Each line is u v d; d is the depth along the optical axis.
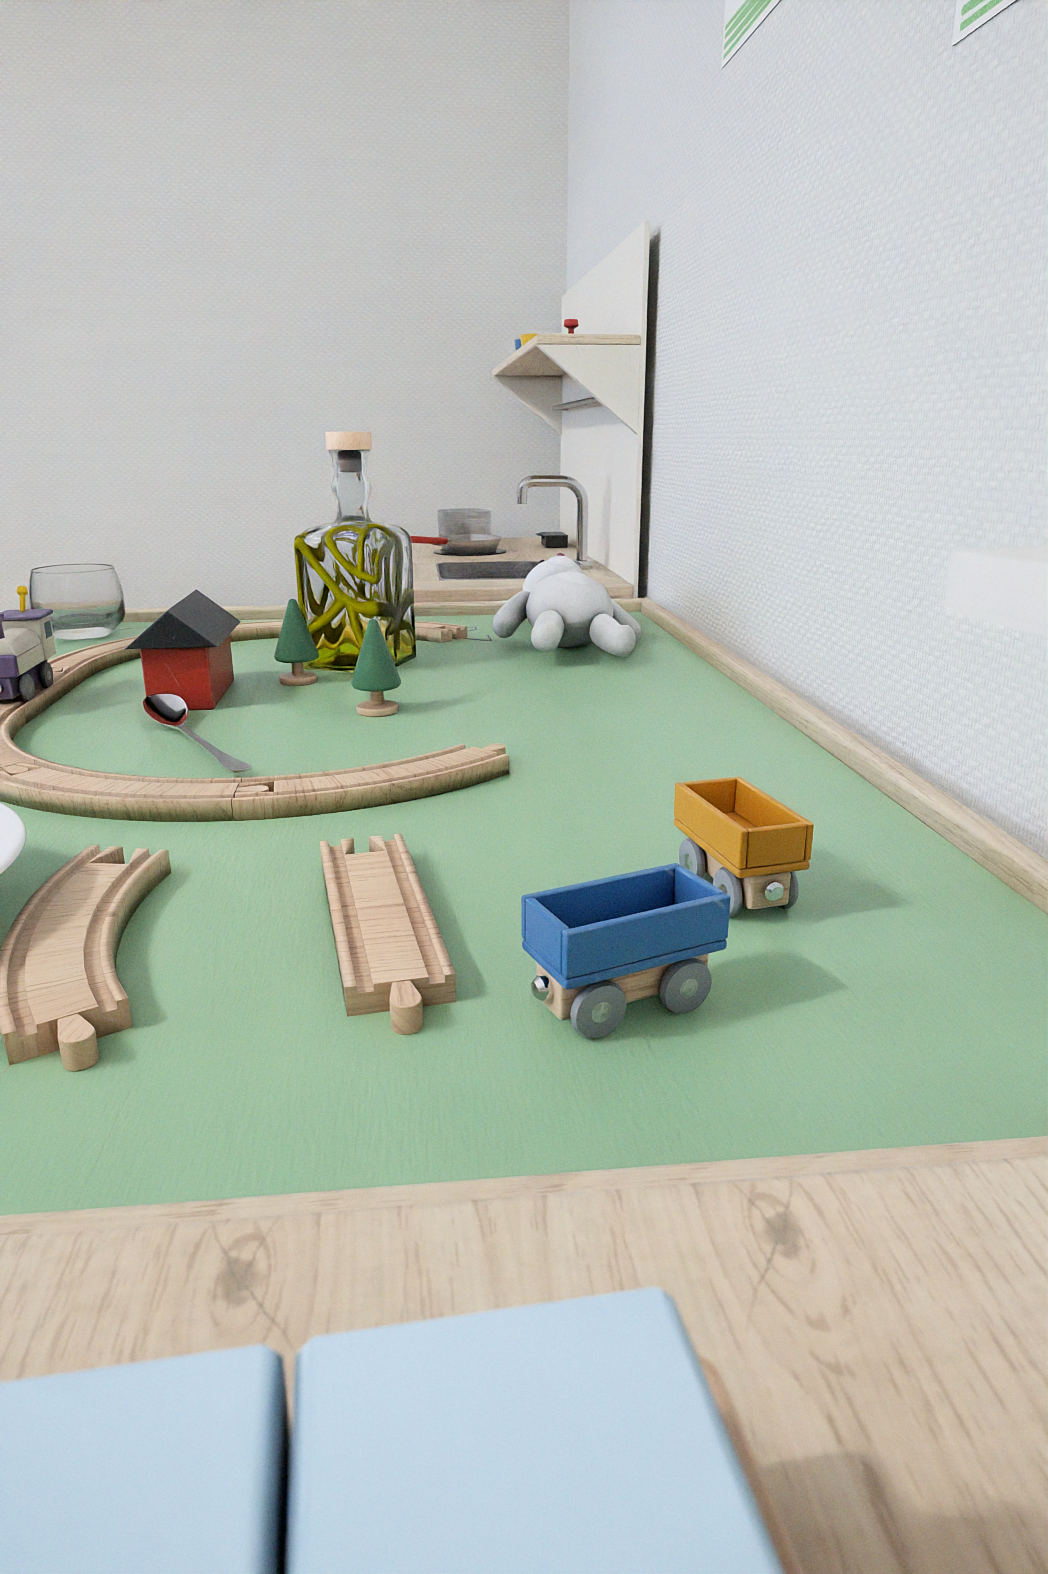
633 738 0.706
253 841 0.528
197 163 1.733
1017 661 0.512
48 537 1.900
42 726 0.741
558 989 0.348
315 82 1.713
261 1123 0.311
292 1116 0.314
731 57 0.906
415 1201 0.259
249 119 1.721
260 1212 0.256
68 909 0.425
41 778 0.590
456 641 1.045
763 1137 0.304
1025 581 0.121
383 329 1.846
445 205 1.793
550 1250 0.182
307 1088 0.328
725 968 0.400
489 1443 0.097
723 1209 0.192
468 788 0.607
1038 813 0.500
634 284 1.231
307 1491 0.093
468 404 1.903
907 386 0.614
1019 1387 0.156
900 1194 0.195
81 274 1.768
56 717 0.765
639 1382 0.103
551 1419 0.099
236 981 0.392
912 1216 0.190
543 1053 0.346
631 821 0.554
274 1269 0.178
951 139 0.555
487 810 0.571
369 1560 0.087
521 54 1.732
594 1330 0.109
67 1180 0.287
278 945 0.420
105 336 1.803
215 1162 0.294
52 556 1.911
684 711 0.775
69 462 1.862
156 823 0.554
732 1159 0.295
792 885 0.438
